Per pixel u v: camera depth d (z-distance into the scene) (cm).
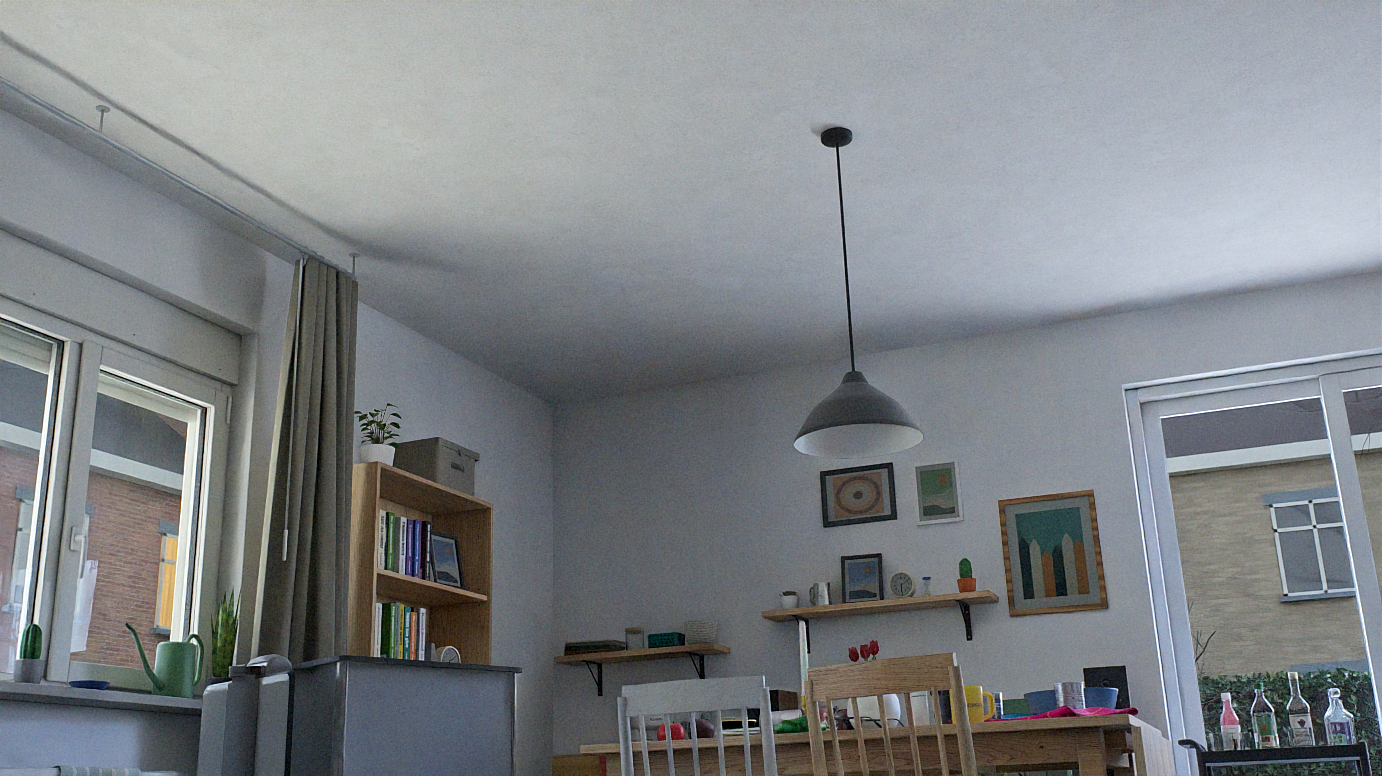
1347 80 405.6
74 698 370.9
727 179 455.1
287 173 441.0
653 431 664.5
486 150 430.4
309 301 470.2
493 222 481.5
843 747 339.1
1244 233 511.8
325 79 386.9
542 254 509.7
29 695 359.8
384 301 549.7
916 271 537.2
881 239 506.4
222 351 479.4
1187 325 577.0
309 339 466.6
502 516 628.4
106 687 384.4
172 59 374.5
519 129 418.1
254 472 475.0
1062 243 515.3
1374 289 551.5
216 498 466.1
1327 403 555.6
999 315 587.7
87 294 425.8
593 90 397.4
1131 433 582.1
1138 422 582.2
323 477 458.2
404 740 270.1
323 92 393.6
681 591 636.0
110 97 392.5
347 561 472.3
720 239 501.8
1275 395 568.9
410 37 367.8
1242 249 526.4
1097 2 362.3
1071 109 417.1
